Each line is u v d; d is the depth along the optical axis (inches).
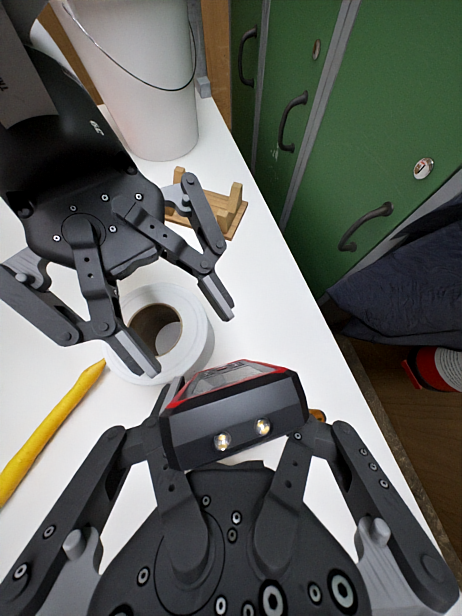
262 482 3.20
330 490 11.88
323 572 2.32
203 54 23.01
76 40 13.75
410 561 2.37
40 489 11.89
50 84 3.53
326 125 13.71
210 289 5.44
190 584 2.21
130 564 2.37
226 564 2.37
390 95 9.46
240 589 2.20
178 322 15.40
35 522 11.37
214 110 24.61
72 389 12.41
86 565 2.51
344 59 11.13
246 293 16.23
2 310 15.73
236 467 3.45
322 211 16.73
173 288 11.80
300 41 13.79
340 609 2.07
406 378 33.68
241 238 18.07
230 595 2.16
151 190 4.94
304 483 2.99
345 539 11.13
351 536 11.17
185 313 11.26
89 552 2.62
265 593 2.14
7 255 17.47
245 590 2.19
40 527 2.64
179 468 2.96
